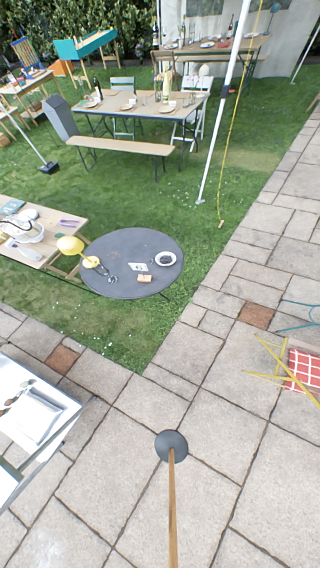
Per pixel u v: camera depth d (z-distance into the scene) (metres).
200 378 1.479
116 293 0.840
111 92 2.382
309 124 2.704
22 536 1.217
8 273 2.206
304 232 1.934
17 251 1.361
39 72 3.516
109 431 1.404
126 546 1.139
